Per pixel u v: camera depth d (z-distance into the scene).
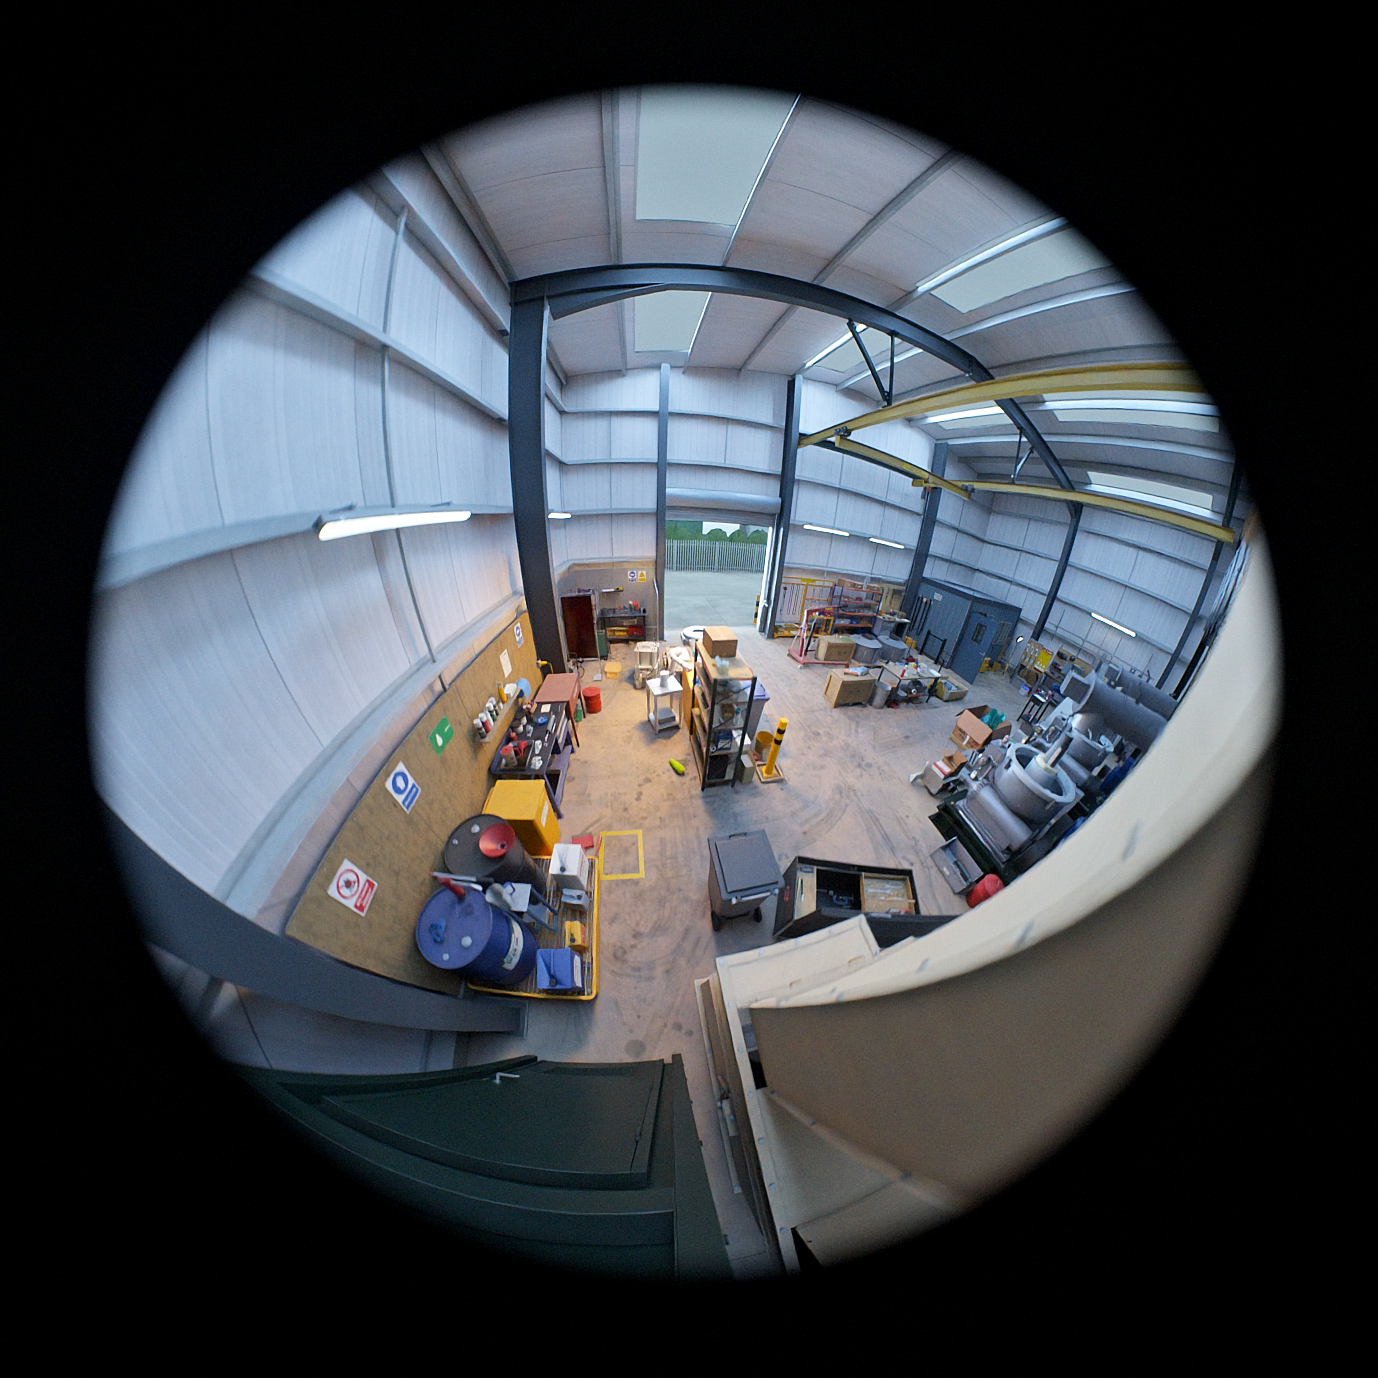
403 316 0.702
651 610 7.958
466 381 1.749
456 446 1.964
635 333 3.401
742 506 6.600
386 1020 0.441
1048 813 1.740
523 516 3.341
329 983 0.322
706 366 4.833
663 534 6.515
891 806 3.383
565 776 3.800
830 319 2.669
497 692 2.986
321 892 0.623
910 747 4.418
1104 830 0.140
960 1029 0.125
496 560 3.242
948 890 2.221
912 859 2.659
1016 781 2.102
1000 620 6.838
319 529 0.699
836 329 2.914
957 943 0.246
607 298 1.885
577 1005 1.548
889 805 3.401
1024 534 6.237
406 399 1.148
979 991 0.130
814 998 0.427
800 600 8.227
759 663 7.029
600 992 1.673
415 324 0.840
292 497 0.609
